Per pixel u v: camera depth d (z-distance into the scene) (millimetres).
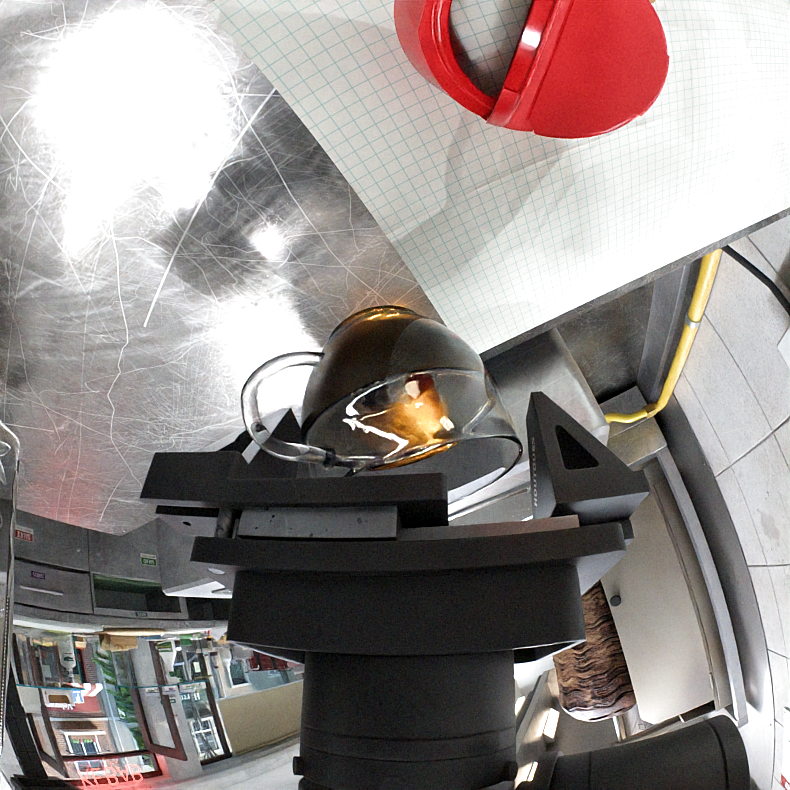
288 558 89
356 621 82
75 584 1091
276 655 107
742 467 501
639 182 142
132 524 320
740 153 126
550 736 2265
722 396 509
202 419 214
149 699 2896
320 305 169
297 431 160
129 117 77
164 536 343
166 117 83
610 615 871
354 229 140
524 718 2101
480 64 92
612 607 812
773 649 416
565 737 2278
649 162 133
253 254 137
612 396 930
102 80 63
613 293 213
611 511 121
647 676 696
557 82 77
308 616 83
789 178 138
